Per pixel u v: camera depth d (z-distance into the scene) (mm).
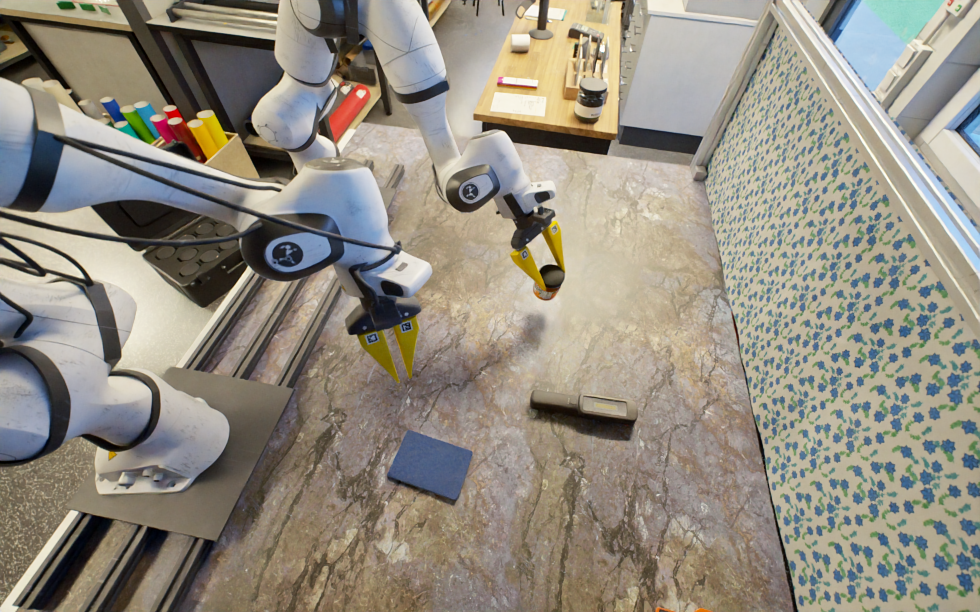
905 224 592
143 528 747
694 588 752
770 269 993
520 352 1035
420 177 1443
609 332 1082
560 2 2381
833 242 794
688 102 2883
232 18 2069
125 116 2388
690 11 2505
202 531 743
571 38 2078
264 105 905
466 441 896
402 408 934
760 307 1012
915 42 1416
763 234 1041
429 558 763
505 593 736
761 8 2430
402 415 925
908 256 629
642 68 2772
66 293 560
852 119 742
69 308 551
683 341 1075
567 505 827
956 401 527
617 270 1216
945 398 541
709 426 939
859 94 761
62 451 1689
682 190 1460
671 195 1440
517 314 1105
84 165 391
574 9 2323
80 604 702
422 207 1349
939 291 574
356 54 3429
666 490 852
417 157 1513
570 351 1043
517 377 993
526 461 875
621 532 802
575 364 1021
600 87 1512
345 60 3417
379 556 762
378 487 833
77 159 384
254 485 825
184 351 1986
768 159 1082
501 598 731
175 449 739
